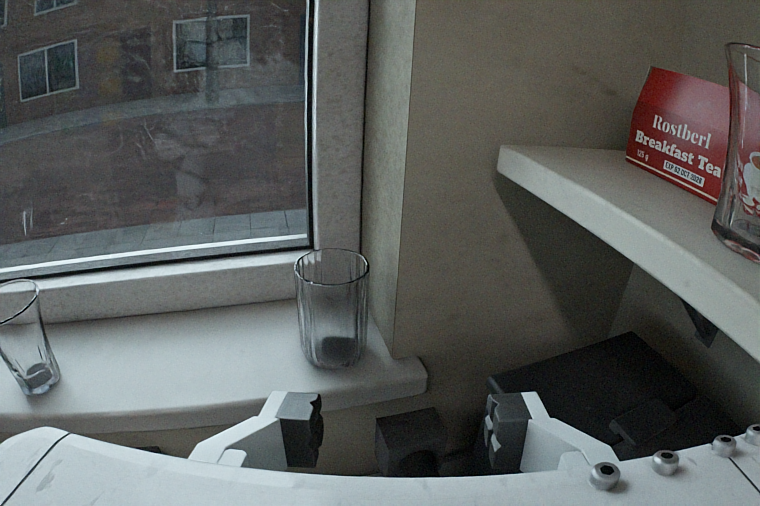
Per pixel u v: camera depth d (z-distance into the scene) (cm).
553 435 10.0
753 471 6.1
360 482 7.6
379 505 6.9
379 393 39.9
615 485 6.8
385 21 33.5
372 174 42.3
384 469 45.2
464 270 39.6
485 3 28.0
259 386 37.7
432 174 33.9
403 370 41.0
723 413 29.2
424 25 27.8
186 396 35.5
